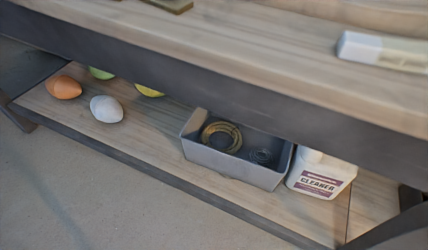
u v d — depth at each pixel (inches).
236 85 18.22
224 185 38.83
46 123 45.83
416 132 13.26
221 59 15.38
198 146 35.97
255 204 37.10
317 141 18.70
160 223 43.17
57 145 52.55
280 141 44.69
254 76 15.20
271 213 36.35
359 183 40.06
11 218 43.18
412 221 21.34
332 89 13.57
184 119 47.22
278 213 36.39
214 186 38.65
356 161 18.42
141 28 16.63
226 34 16.60
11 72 66.53
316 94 14.22
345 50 14.77
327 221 35.95
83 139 43.40
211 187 38.53
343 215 36.61
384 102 12.95
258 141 44.48
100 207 44.55
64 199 45.25
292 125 18.64
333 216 36.45
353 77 14.18
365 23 17.51
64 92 46.28
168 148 42.84
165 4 17.95
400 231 22.28
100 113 42.74
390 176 18.03
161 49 17.05
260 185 37.69
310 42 16.35
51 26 23.07
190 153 38.76
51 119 46.00
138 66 21.67
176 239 41.62
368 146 16.96
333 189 34.73
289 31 17.14
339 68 14.67
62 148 52.12
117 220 43.22
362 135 16.54
